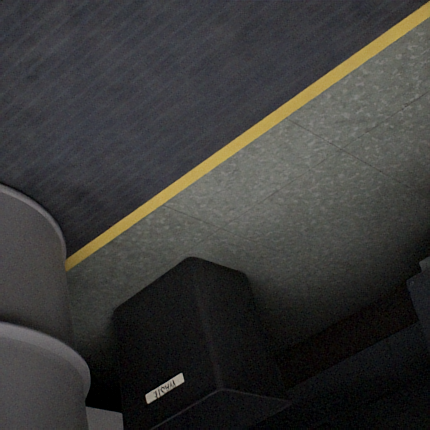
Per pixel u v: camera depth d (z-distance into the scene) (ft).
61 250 6.038
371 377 7.742
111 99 5.125
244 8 4.761
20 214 5.572
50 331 5.309
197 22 4.775
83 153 5.464
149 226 6.259
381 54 5.286
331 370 8.012
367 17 5.002
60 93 5.001
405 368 7.563
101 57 4.841
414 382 7.478
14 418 4.765
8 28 4.543
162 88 5.137
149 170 5.733
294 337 8.192
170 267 6.760
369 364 7.788
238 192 6.141
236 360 6.349
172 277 6.721
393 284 7.732
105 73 4.946
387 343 7.741
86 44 4.741
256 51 5.046
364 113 5.712
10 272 5.257
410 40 5.237
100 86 5.021
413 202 6.706
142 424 6.485
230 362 6.290
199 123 5.456
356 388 7.805
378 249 7.179
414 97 5.681
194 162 5.760
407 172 6.362
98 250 6.374
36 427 4.843
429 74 5.525
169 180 5.863
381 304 7.853
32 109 5.060
